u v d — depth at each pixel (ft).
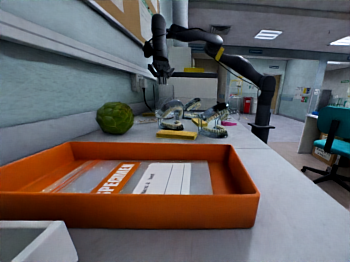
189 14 9.220
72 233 0.398
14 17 0.723
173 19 4.173
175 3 4.002
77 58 1.182
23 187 0.543
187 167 0.701
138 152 0.781
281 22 9.764
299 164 7.062
